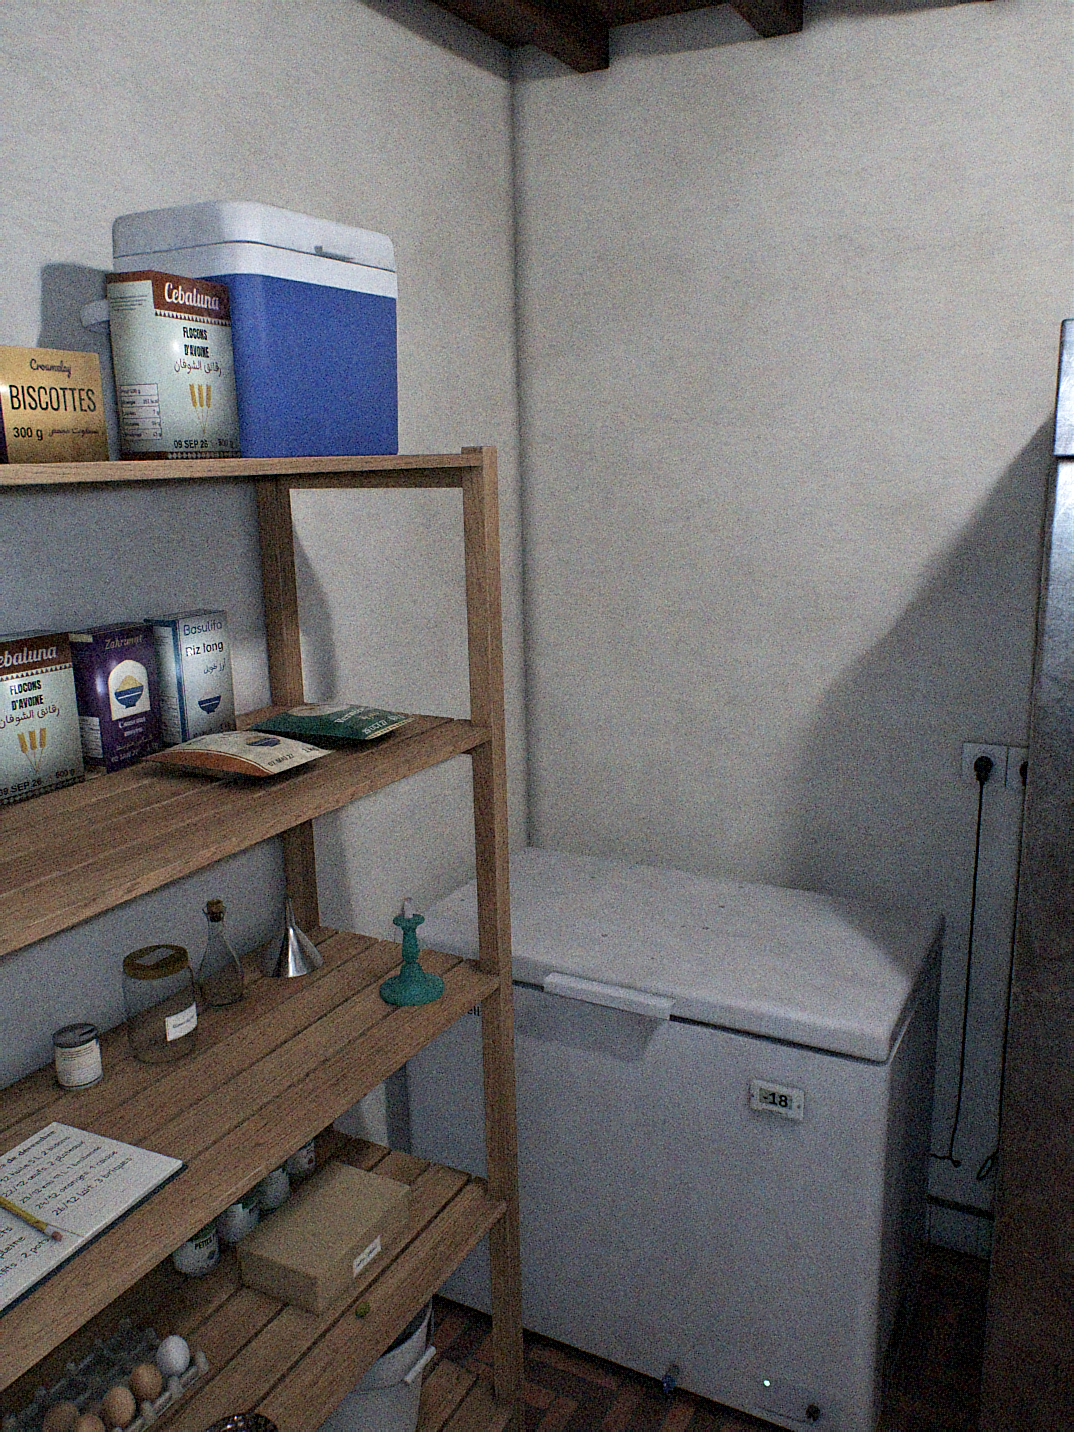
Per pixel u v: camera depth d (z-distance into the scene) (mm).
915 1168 2187
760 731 2520
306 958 1888
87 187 1558
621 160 2405
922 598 2300
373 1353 1625
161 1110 1495
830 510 2350
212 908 1749
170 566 1747
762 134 2262
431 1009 1751
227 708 1744
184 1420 1518
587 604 2655
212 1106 1501
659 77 2333
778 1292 1998
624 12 2280
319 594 2063
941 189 2133
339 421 1529
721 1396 2101
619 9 2263
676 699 2599
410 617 2321
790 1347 2009
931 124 2119
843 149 2198
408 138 2178
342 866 2192
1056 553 1502
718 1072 1964
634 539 2567
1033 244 2081
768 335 2337
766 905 2312
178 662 1650
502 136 2470
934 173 2133
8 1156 1384
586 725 2722
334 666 2118
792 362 2325
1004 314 2127
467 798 2579
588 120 2421
